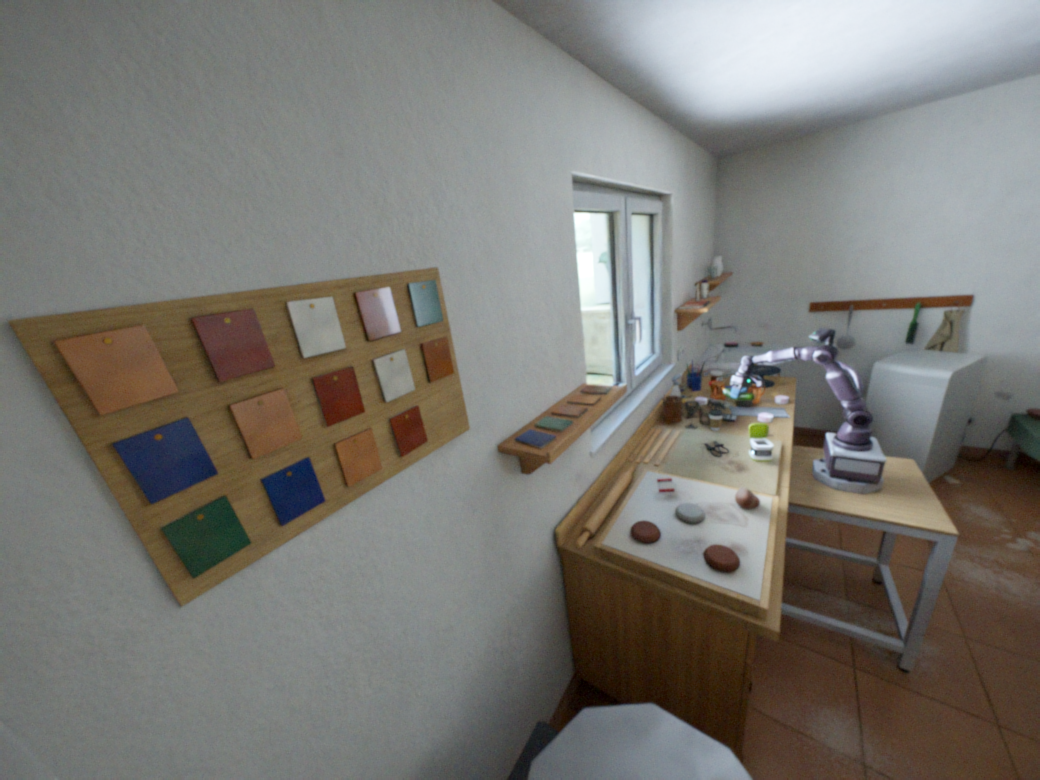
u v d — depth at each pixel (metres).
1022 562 1.958
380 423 0.729
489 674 1.137
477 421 0.978
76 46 0.397
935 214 2.502
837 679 1.582
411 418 0.778
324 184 0.613
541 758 0.866
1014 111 2.188
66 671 0.435
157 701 0.505
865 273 2.803
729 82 1.558
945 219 2.484
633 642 1.355
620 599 1.315
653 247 2.257
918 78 1.865
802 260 2.992
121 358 0.432
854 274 2.841
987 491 2.459
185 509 0.499
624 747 0.864
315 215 0.606
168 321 0.468
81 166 0.408
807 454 1.878
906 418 2.488
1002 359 2.552
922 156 2.448
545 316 1.194
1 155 0.367
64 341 0.397
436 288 0.798
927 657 1.611
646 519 1.383
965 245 2.473
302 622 0.655
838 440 1.606
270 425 0.565
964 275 2.521
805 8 1.101
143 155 0.444
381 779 0.834
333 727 0.724
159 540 0.481
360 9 0.632
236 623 0.572
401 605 0.832
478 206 0.904
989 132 2.264
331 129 0.613
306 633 0.662
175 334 0.474
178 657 0.518
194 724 0.541
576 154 1.251
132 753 0.489
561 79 1.136
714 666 1.170
